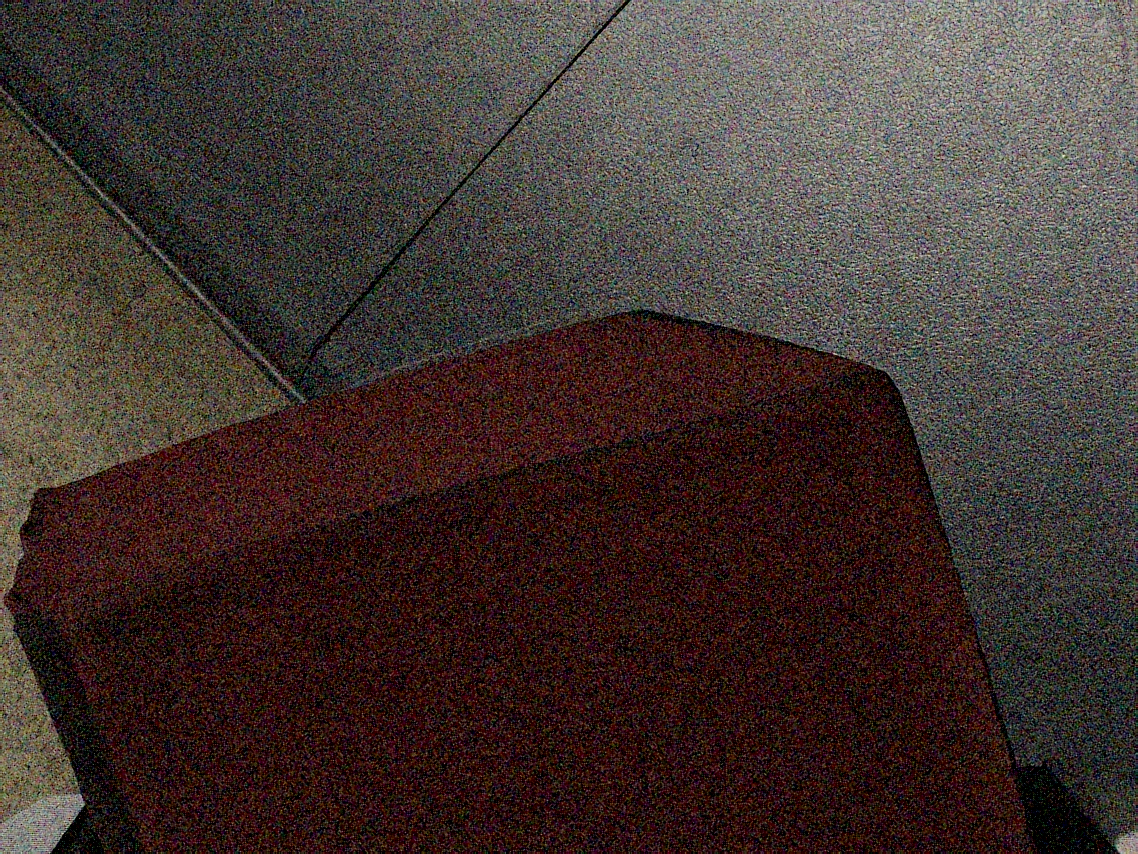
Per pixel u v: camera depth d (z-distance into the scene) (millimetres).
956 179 307
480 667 98
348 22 363
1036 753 307
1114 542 299
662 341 129
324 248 370
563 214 343
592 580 99
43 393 1594
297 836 97
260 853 97
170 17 385
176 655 94
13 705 1633
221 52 379
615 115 337
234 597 94
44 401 1594
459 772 98
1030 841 108
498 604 98
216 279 388
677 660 101
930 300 311
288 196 374
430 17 354
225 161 381
